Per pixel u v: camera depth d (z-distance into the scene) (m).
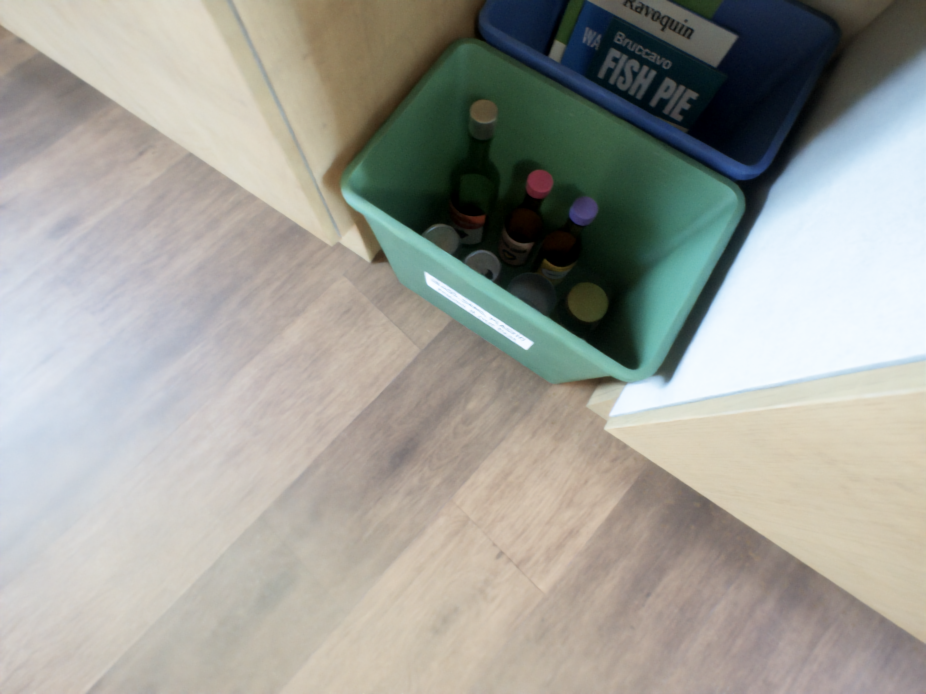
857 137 0.406
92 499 0.694
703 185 0.529
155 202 0.827
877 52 0.489
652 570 0.680
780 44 0.621
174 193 0.833
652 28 0.665
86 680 0.633
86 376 0.743
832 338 0.271
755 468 0.388
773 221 0.467
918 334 0.216
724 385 0.356
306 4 0.360
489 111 0.527
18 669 0.636
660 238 0.637
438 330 0.773
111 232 0.810
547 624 0.659
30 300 0.775
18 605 0.656
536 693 0.637
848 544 0.407
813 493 0.360
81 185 0.834
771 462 0.358
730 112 0.729
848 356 0.249
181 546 0.679
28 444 0.714
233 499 0.697
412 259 0.595
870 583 0.462
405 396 0.743
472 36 0.645
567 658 0.649
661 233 0.629
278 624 0.654
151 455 0.712
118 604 0.658
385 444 0.722
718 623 0.663
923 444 0.229
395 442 0.723
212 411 0.731
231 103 0.410
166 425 0.724
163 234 0.811
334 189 0.556
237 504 0.695
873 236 0.295
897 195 0.299
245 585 0.666
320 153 0.488
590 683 0.641
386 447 0.721
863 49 0.537
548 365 0.647
